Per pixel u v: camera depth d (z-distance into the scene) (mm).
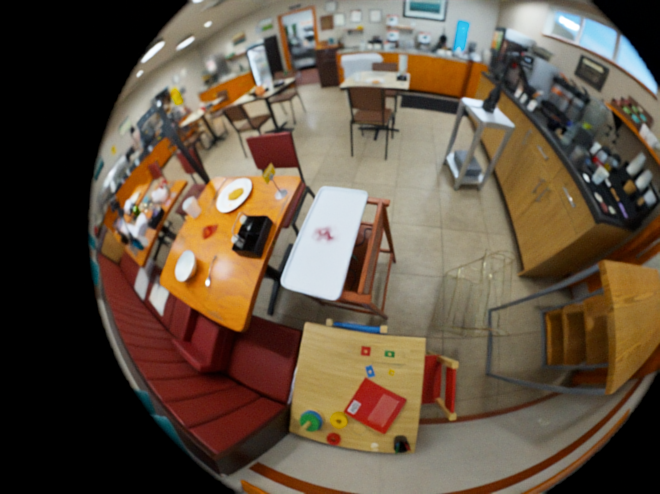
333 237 714
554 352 962
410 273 1393
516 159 1509
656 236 400
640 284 330
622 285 344
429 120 2699
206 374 476
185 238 644
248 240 629
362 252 921
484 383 957
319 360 654
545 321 1162
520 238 1418
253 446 232
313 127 2517
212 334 596
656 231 393
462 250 1507
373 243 698
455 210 1729
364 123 1786
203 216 720
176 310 672
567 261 1073
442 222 1650
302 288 602
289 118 2747
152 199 772
